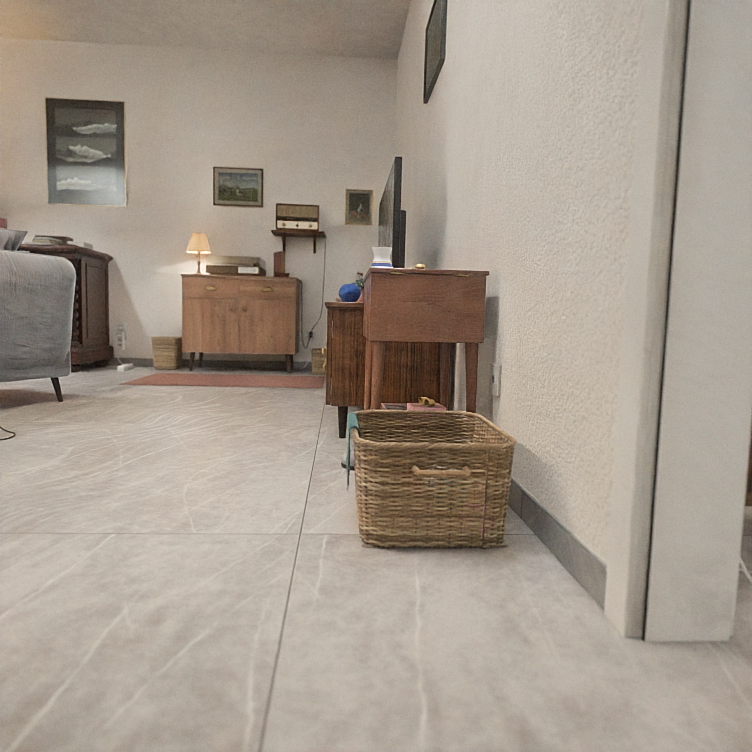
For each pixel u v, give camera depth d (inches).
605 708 26.50
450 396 87.47
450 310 61.04
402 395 83.50
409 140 149.69
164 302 191.45
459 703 26.58
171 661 29.22
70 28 173.88
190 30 173.17
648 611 32.01
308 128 189.15
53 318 105.80
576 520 40.63
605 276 36.96
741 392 31.17
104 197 186.77
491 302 64.80
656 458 31.33
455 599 36.54
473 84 76.23
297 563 41.27
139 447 75.79
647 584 31.96
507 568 41.37
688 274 30.39
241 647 30.62
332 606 35.24
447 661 29.85
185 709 25.69
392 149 191.39
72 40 181.53
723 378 31.03
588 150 39.93
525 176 53.64
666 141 30.16
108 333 189.41
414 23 144.08
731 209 30.21
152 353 192.73
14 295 98.27
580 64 41.60
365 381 78.20
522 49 55.36
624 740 24.49
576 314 41.38
